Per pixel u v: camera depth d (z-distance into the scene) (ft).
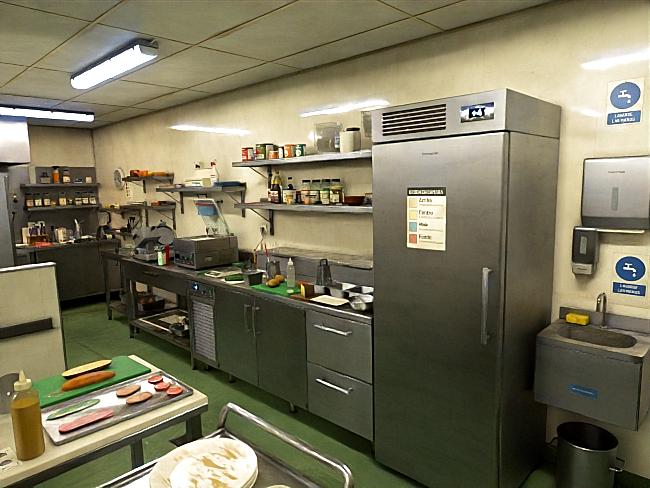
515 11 8.039
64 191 21.642
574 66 7.554
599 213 7.178
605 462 7.065
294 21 8.269
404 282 7.567
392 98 10.091
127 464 8.800
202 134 15.559
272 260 12.195
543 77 7.902
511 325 6.864
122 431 4.496
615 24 7.096
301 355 9.728
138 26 8.326
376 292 8.008
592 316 7.767
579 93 7.549
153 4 7.342
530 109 6.741
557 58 7.716
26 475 3.910
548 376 7.225
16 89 13.254
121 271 21.602
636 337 7.089
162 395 5.216
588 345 6.803
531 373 7.697
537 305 7.648
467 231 6.680
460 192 6.685
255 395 11.549
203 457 4.049
